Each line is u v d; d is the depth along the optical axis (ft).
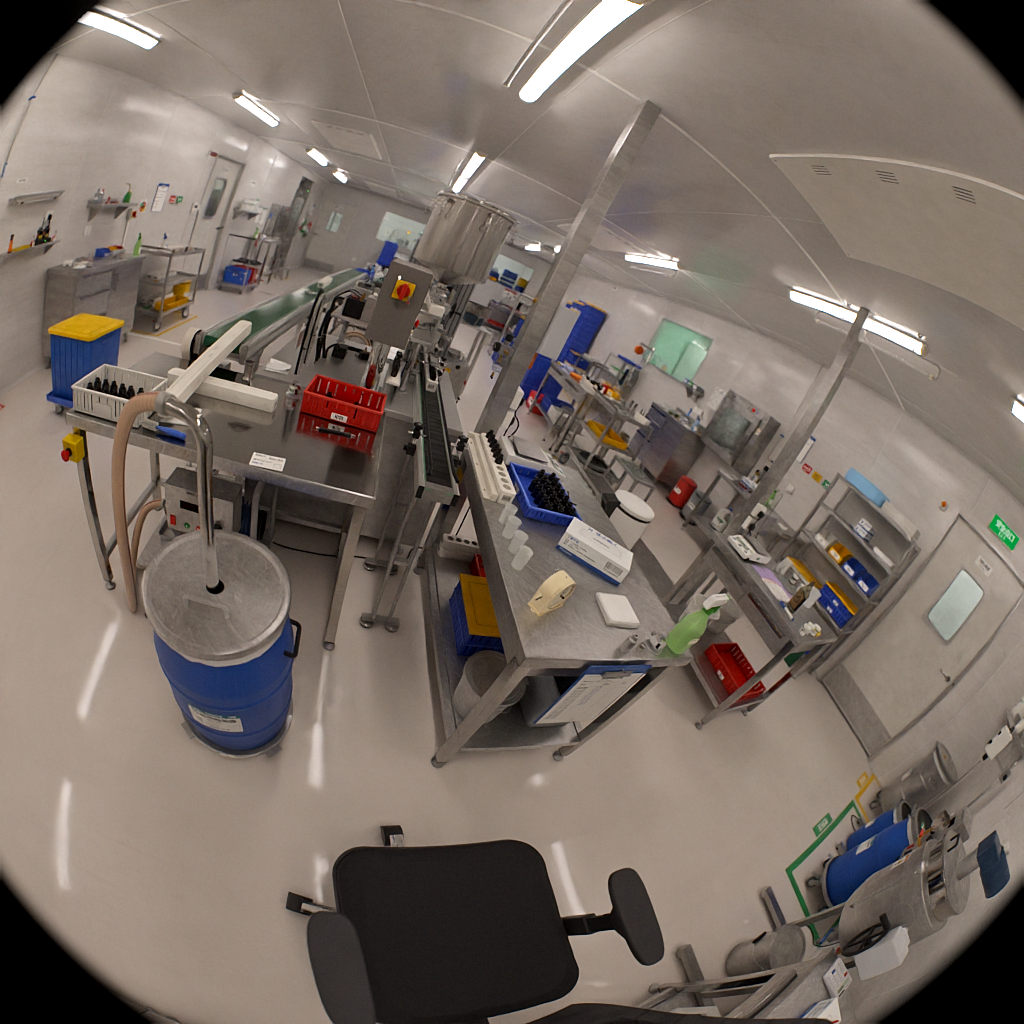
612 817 4.176
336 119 7.872
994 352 2.437
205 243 12.408
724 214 5.886
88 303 5.195
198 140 7.148
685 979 1.888
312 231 27.709
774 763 5.851
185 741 2.730
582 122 4.886
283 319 5.742
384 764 3.802
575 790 4.417
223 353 3.830
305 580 5.490
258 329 4.945
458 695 4.151
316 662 4.506
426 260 5.436
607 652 3.213
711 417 16.250
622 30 2.065
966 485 6.082
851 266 4.333
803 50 1.110
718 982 1.336
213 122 7.188
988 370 2.879
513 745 4.090
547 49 2.907
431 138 8.447
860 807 4.986
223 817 2.328
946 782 3.346
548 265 34.582
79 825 1.046
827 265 4.962
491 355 25.390
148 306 9.167
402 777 3.757
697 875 3.495
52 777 1.170
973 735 3.773
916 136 1.053
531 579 3.635
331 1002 0.535
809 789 5.362
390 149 10.747
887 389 8.110
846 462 10.165
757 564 6.828
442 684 4.441
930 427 7.308
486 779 4.156
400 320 4.349
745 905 2.984
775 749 6.217
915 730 5.621
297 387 4.398
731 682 6.345
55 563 2.929
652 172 5.771
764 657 9.151
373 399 4.979
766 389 13.716
